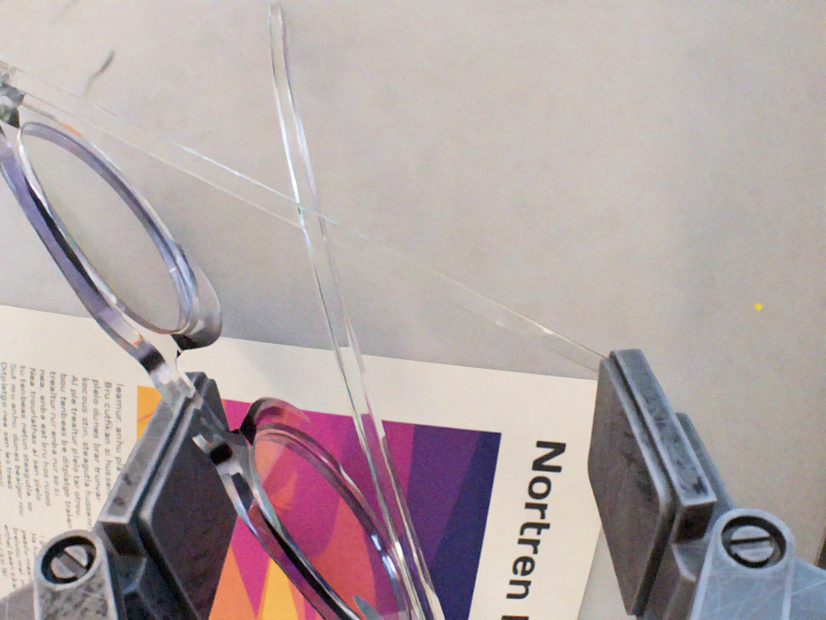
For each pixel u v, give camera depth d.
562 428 0.144
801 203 0.138
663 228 0.139
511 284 0.140
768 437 0.146
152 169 0.136
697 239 0.139
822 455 0.147
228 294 0.140
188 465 0.095
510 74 0.134
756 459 0.146
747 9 0.132
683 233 0.139
